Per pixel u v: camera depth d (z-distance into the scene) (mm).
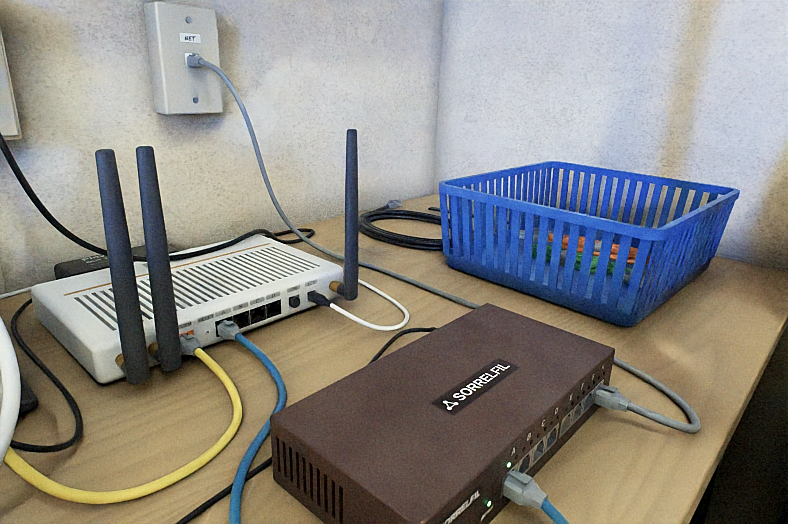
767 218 664
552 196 771
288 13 695
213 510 275
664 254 471
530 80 836
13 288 540
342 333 461
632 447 331
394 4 828
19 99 505
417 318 494
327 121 787
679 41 686
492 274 573
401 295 542
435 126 976
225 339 422
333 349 435
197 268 498
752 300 557
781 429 707
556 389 313
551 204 773
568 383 320
